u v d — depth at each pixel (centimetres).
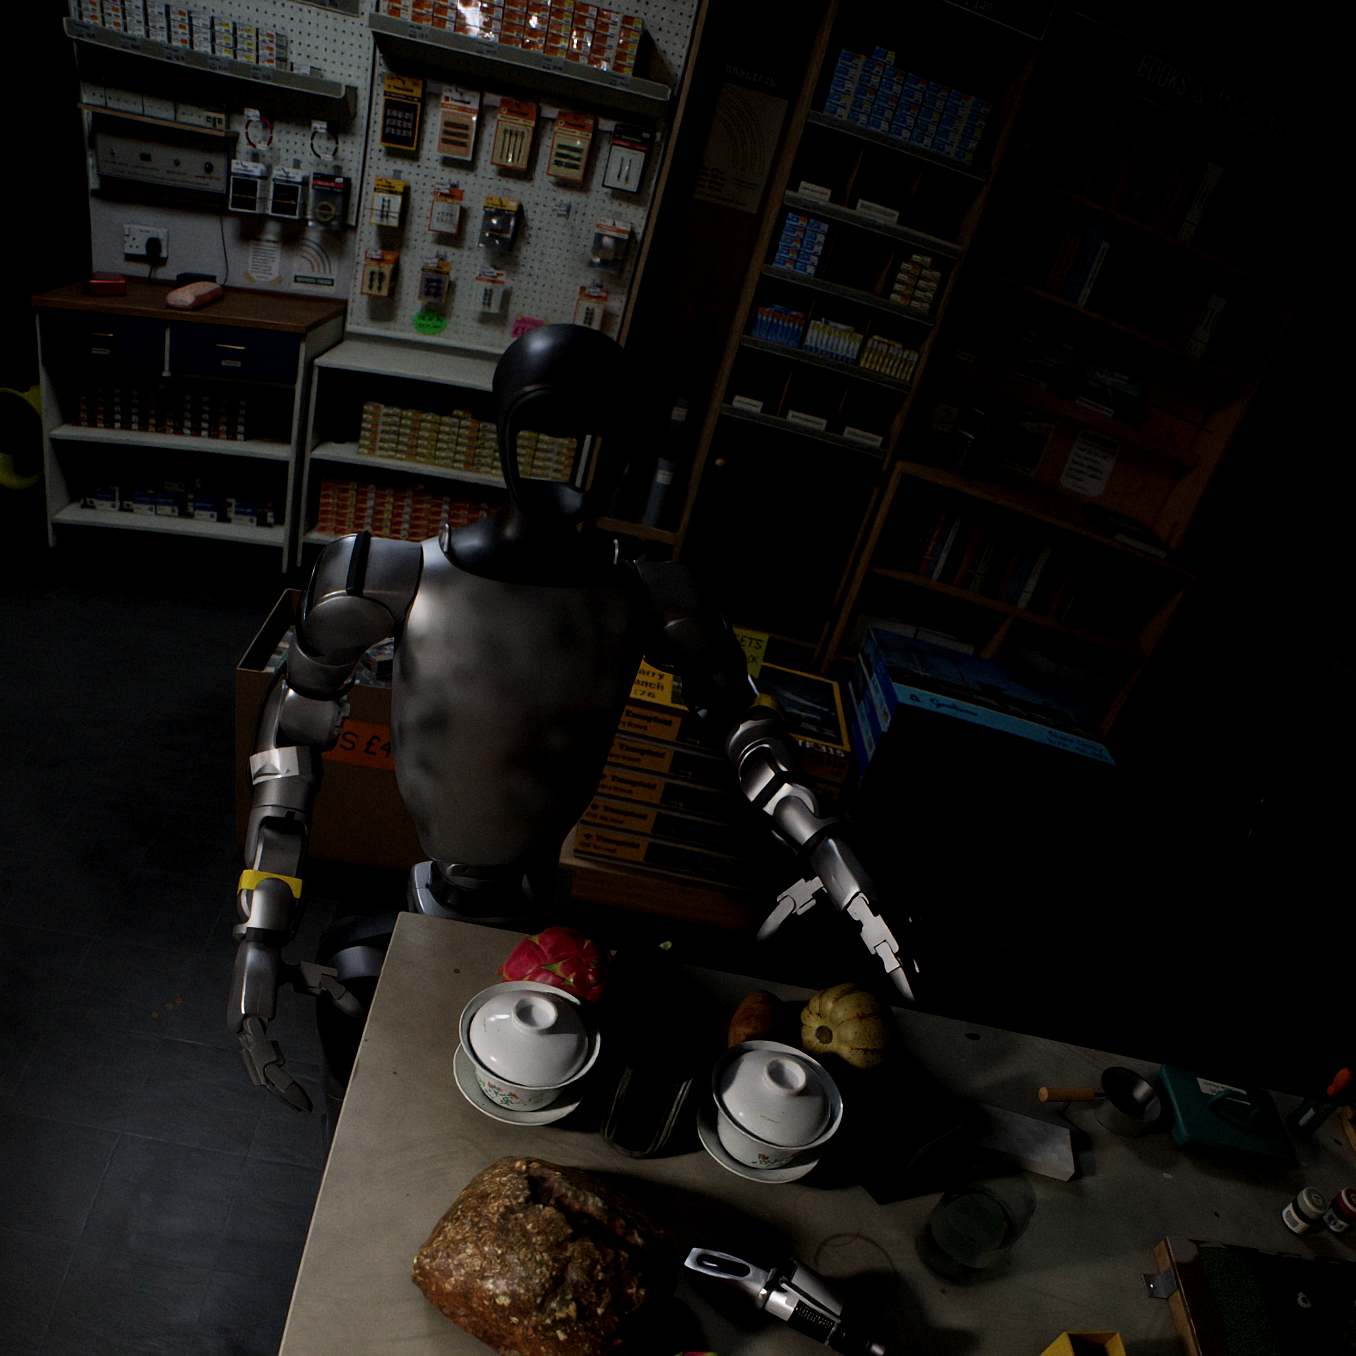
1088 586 350.7
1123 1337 85.8
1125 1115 100.6
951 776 207.7
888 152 245.5
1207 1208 99.2
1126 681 342.9
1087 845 314.6
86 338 245.0
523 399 66.3
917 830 217.7
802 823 94.5
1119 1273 90.5
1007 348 288.8
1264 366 266.9
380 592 77.1
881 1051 91.5
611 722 90.9
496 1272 67.7
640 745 203.8
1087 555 341.7
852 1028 90.4
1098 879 301.9
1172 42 220.6
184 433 280.6
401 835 217.8
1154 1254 93.2
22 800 211.4
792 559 315.7
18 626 258.7
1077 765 204.2
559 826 98.1
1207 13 215.7
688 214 261.5
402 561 77.8
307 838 95.3
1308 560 382.5
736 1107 81.3
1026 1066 106.1
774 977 232.2
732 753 103.2
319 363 265.0
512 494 73.3
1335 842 386.9
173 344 249.6
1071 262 252.1
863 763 209.5
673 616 86.7
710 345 293.3
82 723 234.7
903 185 243.6
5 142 351.3
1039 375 290.4
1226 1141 102.8
